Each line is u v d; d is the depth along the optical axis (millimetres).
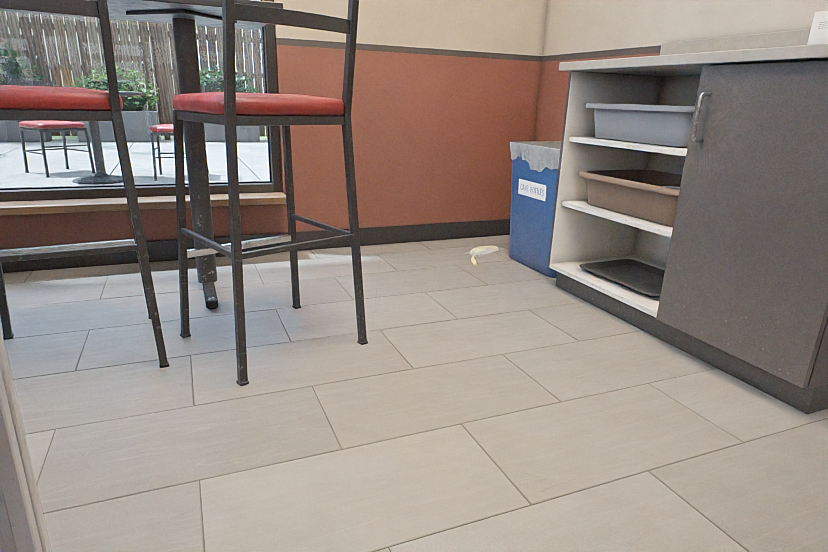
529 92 3076
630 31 2444
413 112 2853
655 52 2330
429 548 987
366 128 2783
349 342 1801
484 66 2926
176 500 1084
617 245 2477
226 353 1699
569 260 2396
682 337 1812
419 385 1547
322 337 1836
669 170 2304
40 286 2218
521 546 998
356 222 1667
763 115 1423
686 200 1666
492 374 1622
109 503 1071
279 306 2088
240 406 1415
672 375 1651
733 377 1649
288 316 1996
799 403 1477
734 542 1024
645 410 1457
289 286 2309
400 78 2773
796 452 1298
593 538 1022
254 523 1032
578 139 2152
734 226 1528
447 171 3030
